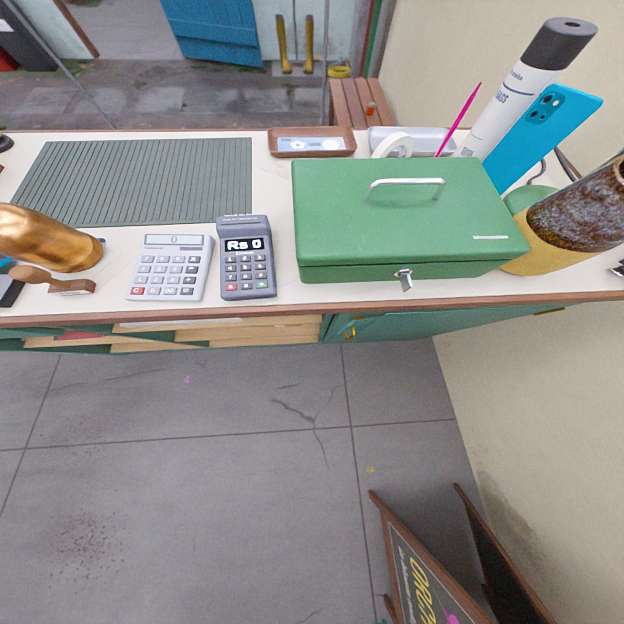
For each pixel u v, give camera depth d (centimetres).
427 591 61.0
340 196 28.2
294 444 99.2
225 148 44.5
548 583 66.9
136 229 36.1
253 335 79.4
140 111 199.7
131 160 42.4
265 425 102.0
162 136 46.1
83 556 83.1
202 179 40.6
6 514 87.4
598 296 33.1
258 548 85.2
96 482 92.1
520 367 70.6
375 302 31.8
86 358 112.1
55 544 84.2
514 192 39.3
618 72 44.5
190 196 39.0
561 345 58.5
